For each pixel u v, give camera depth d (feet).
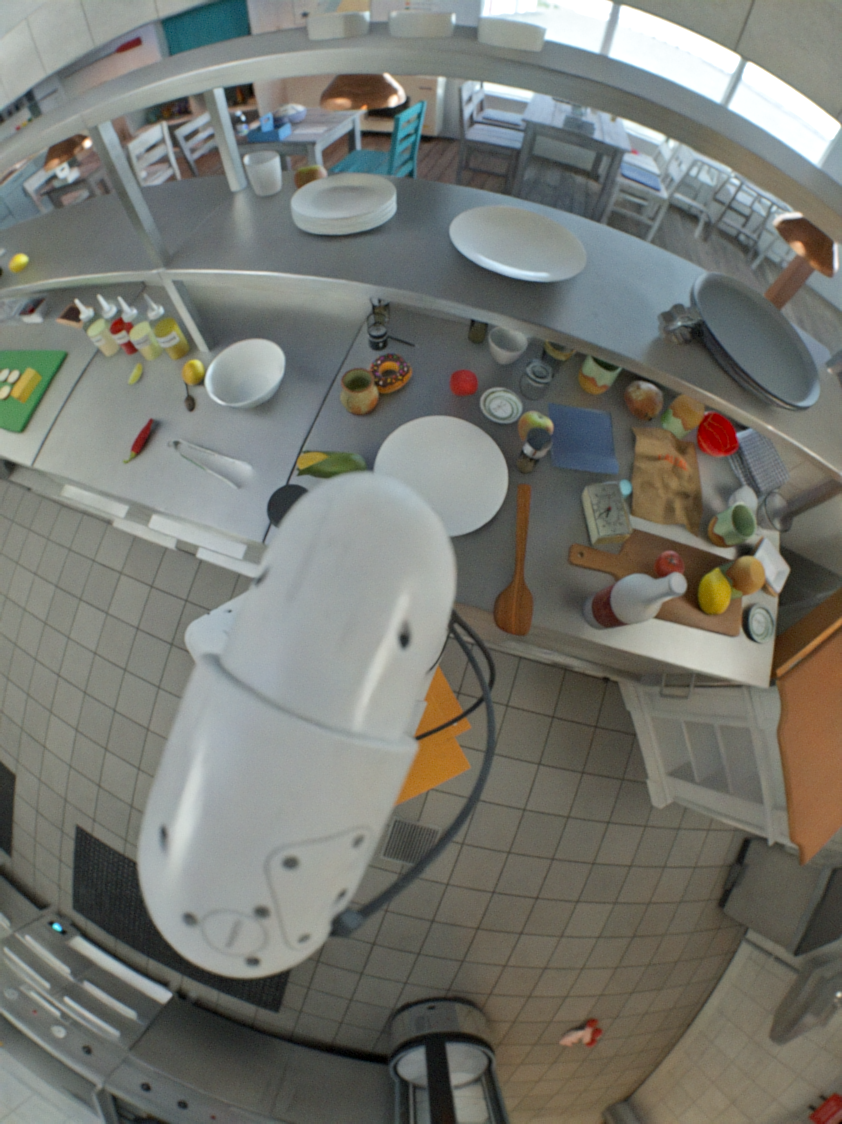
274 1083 2.381
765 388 1.881
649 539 2.746
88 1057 1.375
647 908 4.497
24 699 5.014
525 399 3.059
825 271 1.207
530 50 0.827
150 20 0.672
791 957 2.853
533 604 2.664
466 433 2.913
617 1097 2.963
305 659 0.569
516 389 3.080
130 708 5.129
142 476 2.843
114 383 3.071
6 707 4.941
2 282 2.338
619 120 6.260
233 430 2.943
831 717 2.416
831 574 4.893
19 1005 1.444
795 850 3.690
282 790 0.497
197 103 7.171
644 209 8.266
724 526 2.570
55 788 4.685
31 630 5.314
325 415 2.981
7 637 5.250
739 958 3.876
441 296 2.086
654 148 7.298
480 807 4.980
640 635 2.638
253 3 4.055
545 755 5.163
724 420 2.854
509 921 4.521
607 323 2.089
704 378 2.030
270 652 0.576
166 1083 1.645
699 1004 3.734
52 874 4.225
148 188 2.576
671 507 2.821
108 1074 1.280
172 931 0.425
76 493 3.125
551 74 0.758
